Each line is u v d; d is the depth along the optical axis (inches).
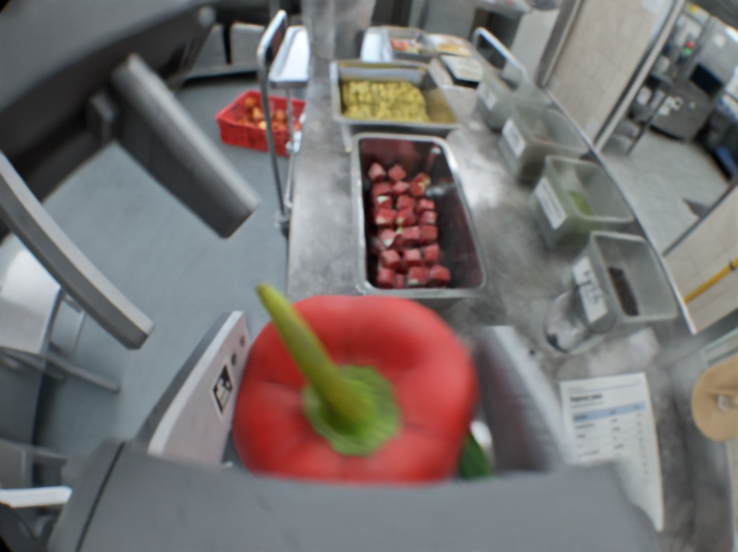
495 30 107.14
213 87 93.79
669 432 15.49
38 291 29.26
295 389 3.67
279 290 56.52
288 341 2.89
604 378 17.49
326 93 31.12
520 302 19.96
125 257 56.25
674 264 65.92
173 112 2.79
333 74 25.98
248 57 88.16
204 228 61.95
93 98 2.37
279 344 3.68
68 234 57.39
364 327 3.79
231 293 55.13
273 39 82.29
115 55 2.19
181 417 2.30
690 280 60.44
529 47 97.39
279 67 36.16
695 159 123.82
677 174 105.33
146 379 44.83
